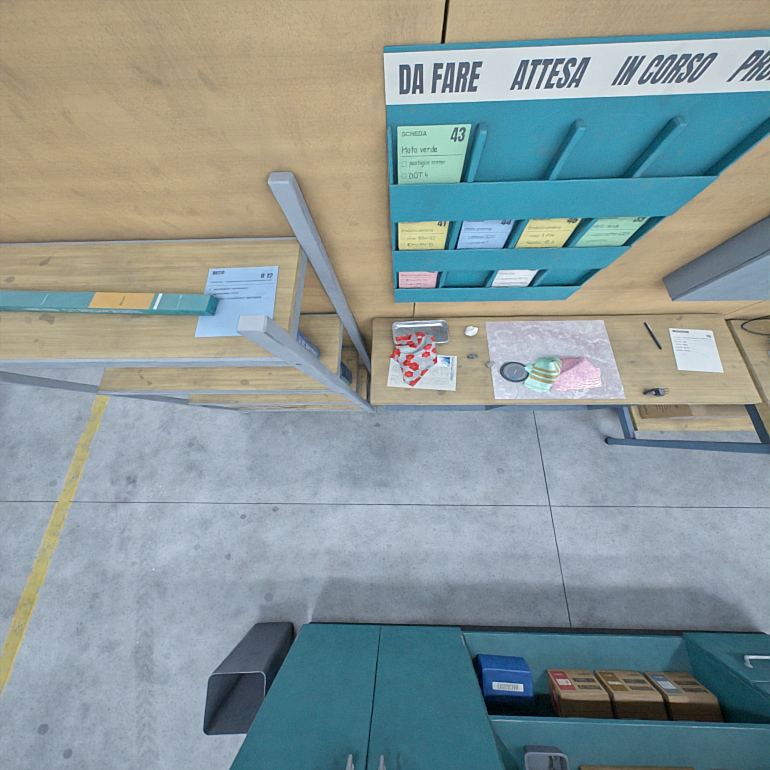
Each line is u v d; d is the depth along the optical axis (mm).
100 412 1854
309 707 941
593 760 885
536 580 1465
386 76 327
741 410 1268
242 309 529
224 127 385
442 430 1743
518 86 337
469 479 1642
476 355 946
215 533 1588
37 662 1415
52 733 1322
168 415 1833
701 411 1272
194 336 513
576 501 1585
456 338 982
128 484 1694
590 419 1737
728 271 609
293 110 365
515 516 1569
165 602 1484
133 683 1375
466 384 924
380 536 1556
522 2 273
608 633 1352
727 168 421
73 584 1525
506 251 611
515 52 306
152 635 1437
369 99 353
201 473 1702
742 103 354
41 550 1586
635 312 984
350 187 480
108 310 520
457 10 278
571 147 390
